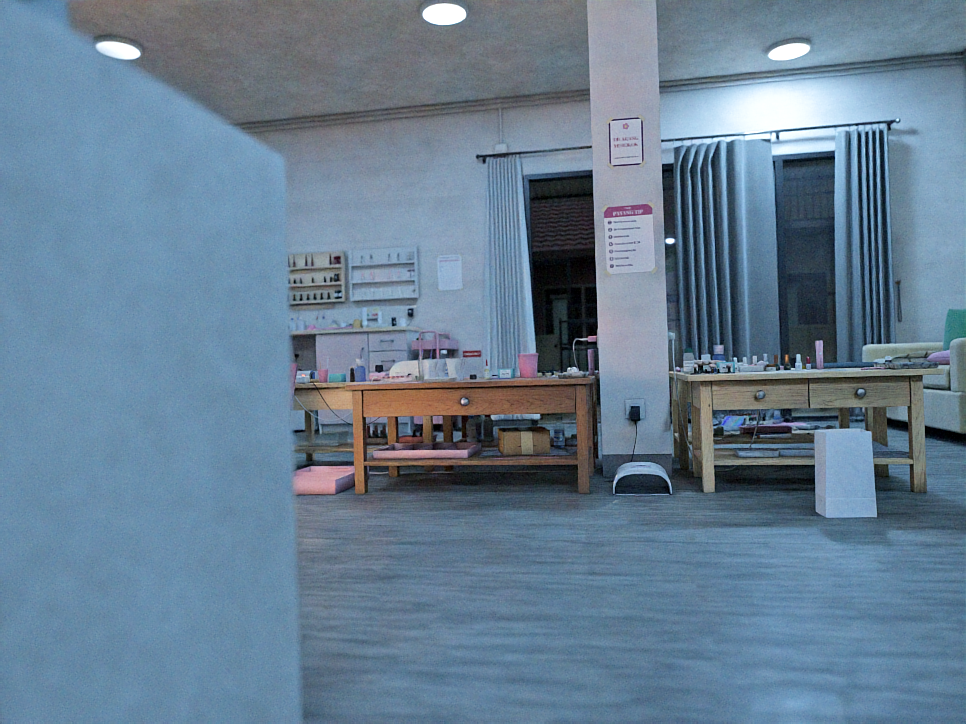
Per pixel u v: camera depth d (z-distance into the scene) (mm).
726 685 1146
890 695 1095
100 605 542
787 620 1421
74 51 535
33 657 480
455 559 1951
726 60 5542
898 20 4967
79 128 537
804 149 5771
